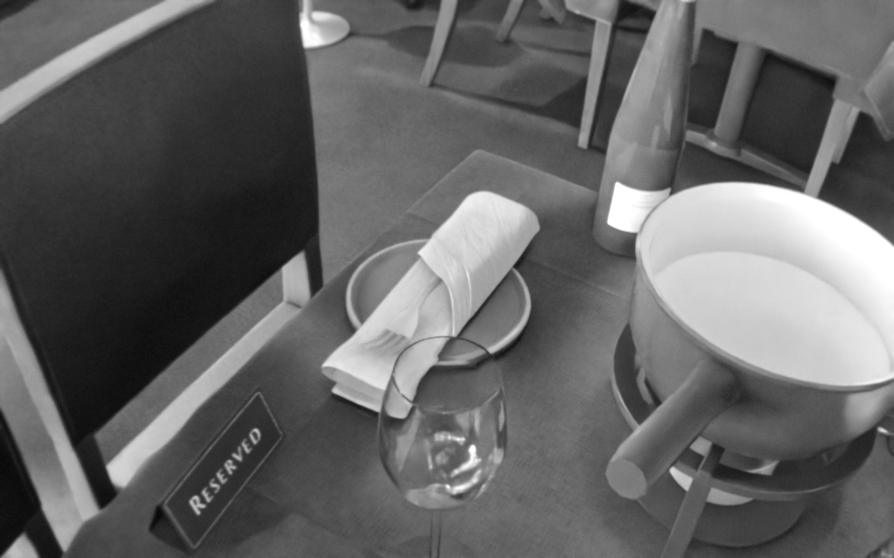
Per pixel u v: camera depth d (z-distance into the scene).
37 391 0.854
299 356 0.797
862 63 1.776
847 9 1.700
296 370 0.787
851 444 0.668
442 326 0.803
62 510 1.512
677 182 2.420
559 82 2.690
